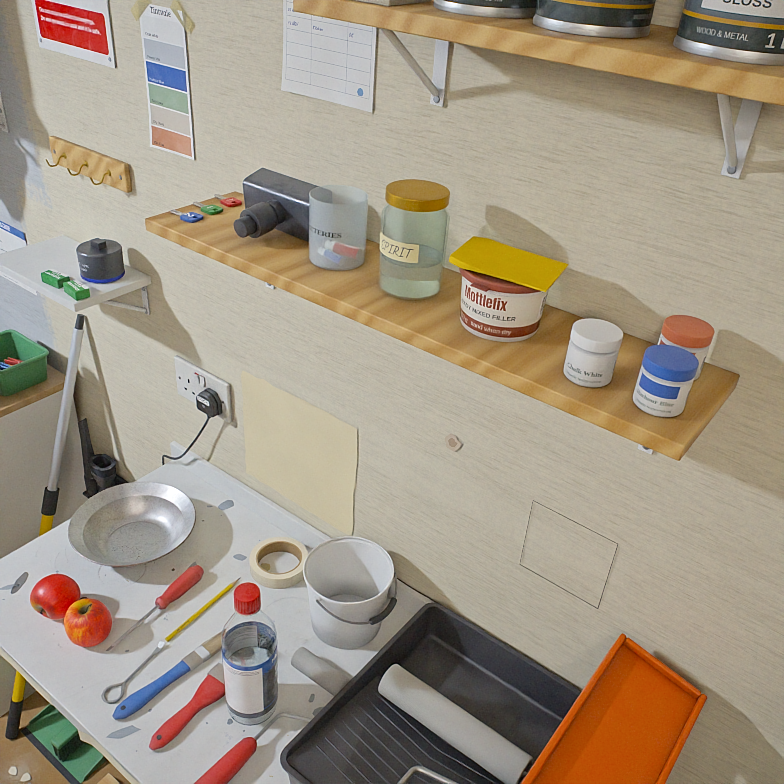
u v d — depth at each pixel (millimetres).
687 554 946
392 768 1038
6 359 1784
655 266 823
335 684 1162
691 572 954
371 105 959
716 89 562
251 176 1051
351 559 1306
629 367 808
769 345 783
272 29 1010
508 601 1180
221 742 1105
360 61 943
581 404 746
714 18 575
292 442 1353
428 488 1187
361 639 1243
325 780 1008
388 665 1195
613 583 1038
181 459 1595
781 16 555
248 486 1505
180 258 1338
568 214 860
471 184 921
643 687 979
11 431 1679
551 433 999
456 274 974
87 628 1189
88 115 1333
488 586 1194
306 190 1011
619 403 749
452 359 823
